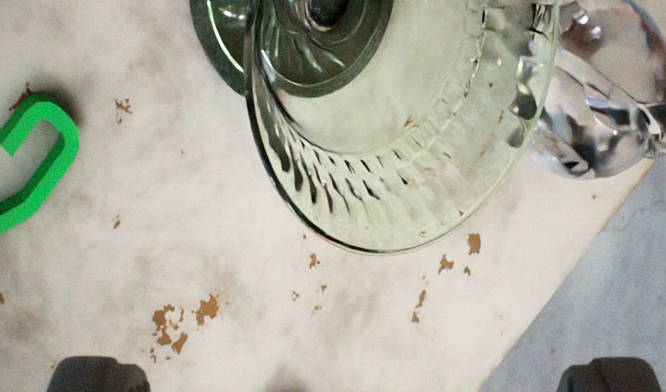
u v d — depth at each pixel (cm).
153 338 37.8
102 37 34.4
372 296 41.2
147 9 34.8
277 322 39.7
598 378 14.0
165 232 37.0
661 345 158.4
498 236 43.1
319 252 39.8
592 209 44.8
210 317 38.5
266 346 39.8
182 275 37.6
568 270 45.1
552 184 43.6
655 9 43.6
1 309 35.2
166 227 36.9
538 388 150.2
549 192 43.6
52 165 33.9
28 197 33.8
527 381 149.0
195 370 38.8
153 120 35.8
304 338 40.4
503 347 44.6
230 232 38.0
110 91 35.0
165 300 37.6
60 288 35.9
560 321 148.9
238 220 38.0
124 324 37.2
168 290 37.6
